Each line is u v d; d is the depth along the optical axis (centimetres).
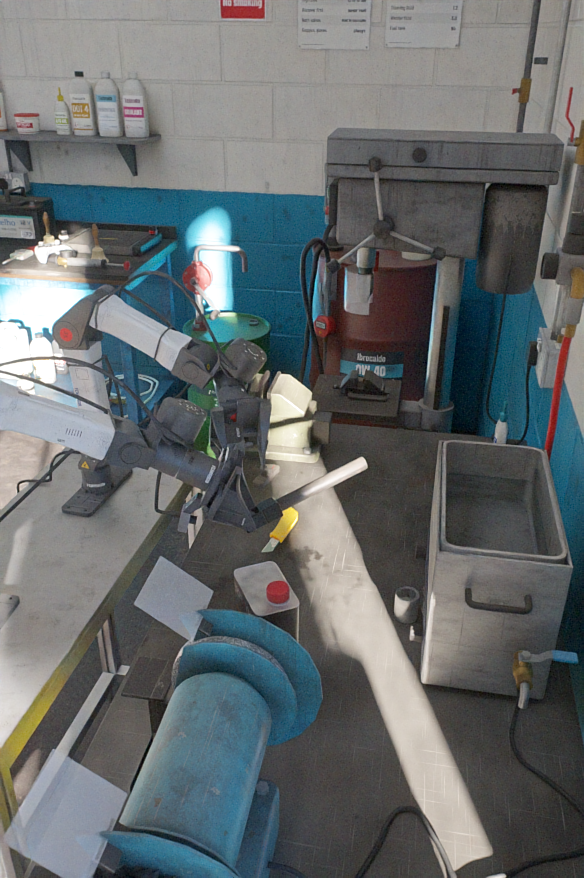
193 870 65.8
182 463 123.3
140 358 400.3
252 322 351.9
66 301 392.4
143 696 94.8
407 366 309.4
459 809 98.6
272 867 87.3
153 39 327.3
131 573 147.6
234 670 90.8
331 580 139.2
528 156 174.7
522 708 103.6
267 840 87.0
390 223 185.4
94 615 132.7
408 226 189.5
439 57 311.7
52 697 121.3
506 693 113.5
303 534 151.8
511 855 93.2
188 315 384.4
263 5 313.7
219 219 358.5
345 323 303.8
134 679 97.3
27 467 351.3
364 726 110.1
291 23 315.6
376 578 139.8
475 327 361.1
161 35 326.1
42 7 329.3
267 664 89.4
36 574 141.5
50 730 220.2
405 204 187.2
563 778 102.9
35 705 115.8
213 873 65.5
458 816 97.7
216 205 355.7
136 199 361.1
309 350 381.4
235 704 85.2
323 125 331.4
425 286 296.1
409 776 102.9
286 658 91.8
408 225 189.4
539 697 112.7
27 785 204.3
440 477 121.4
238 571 110.8
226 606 132.7
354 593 136.0
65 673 124.8
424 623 117.6
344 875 90.8
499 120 318.4
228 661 90.3
